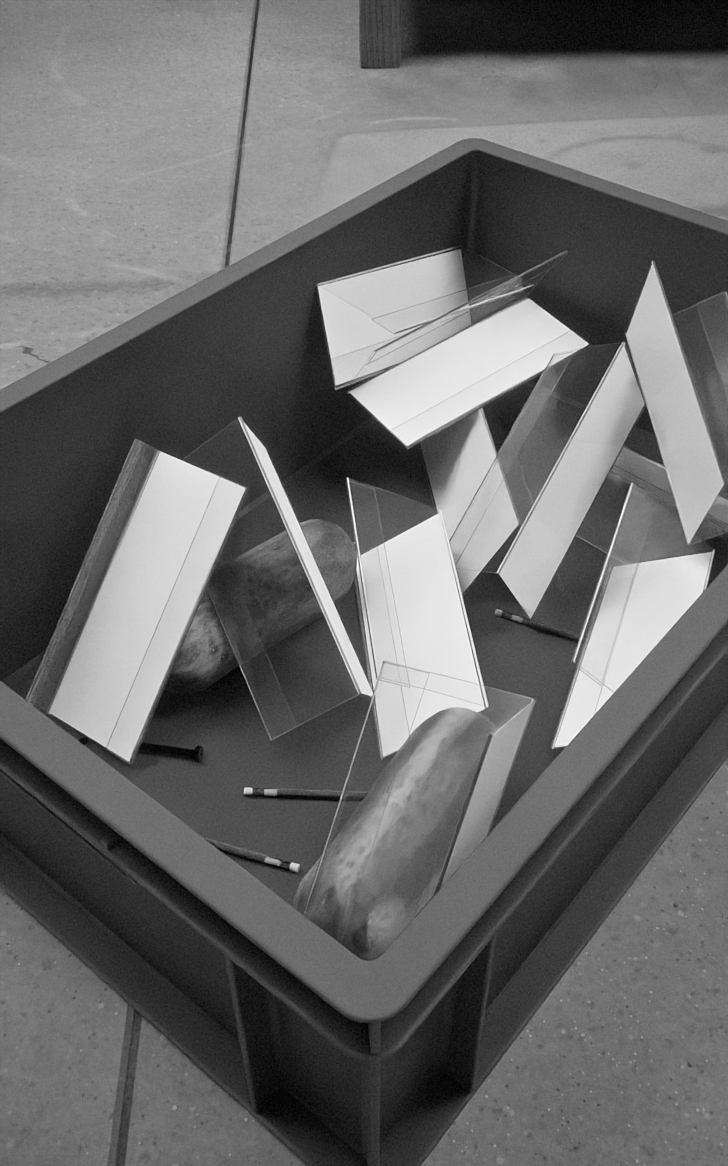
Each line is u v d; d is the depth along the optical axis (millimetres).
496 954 466
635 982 519
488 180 772
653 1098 482
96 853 470
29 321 913
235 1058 486
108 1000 511
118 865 404
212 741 606
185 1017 499
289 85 1261
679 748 575
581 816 418
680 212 702
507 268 800
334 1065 421
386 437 796
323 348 730
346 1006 340
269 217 1041
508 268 800
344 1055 407
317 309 708
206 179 1095
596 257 749
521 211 768
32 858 547
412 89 1255
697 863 563
